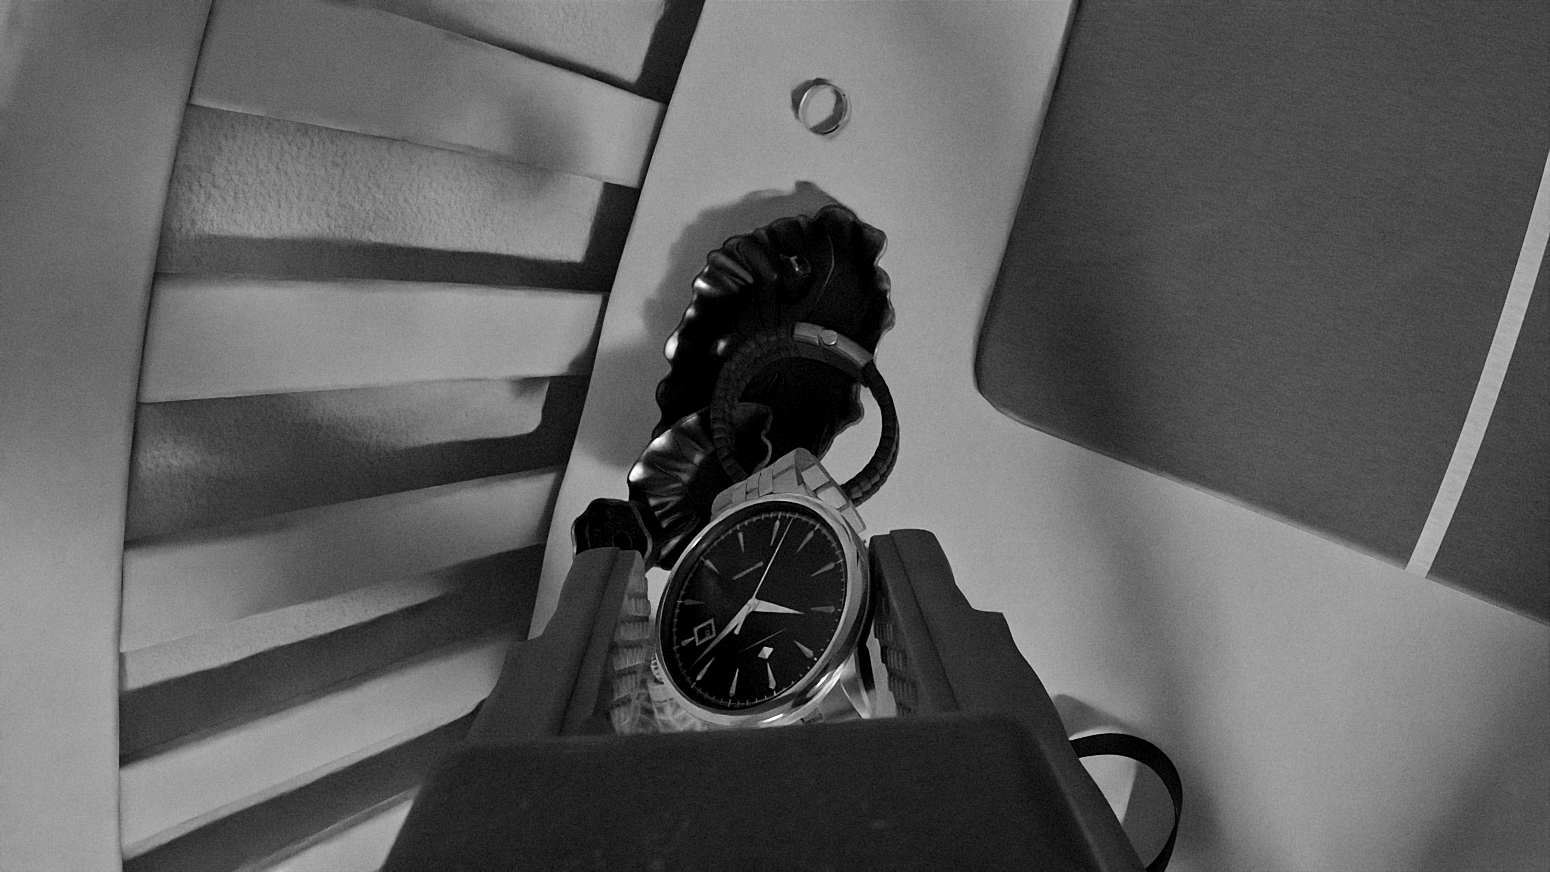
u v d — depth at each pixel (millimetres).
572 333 464
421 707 474
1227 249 326
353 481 434
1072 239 351
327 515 370
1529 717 296
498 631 520
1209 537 344
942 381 385
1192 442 339
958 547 388
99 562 272
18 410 229
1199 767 352
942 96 374
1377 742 322
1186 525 348
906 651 123
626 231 541
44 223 217
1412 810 317
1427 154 291
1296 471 323
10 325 218
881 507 402
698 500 397
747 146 414
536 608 503
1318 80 305
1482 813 305
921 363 389
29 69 196
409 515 412
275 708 386
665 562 393
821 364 405
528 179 455
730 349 425
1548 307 279
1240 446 331
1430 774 313
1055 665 374
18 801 266
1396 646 317
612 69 471
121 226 239
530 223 470
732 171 419
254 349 306
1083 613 368
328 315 330
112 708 294
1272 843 341
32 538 246
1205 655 348
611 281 549
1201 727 351
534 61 366
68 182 218
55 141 210
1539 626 293
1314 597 329
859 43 387
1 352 218
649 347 447
